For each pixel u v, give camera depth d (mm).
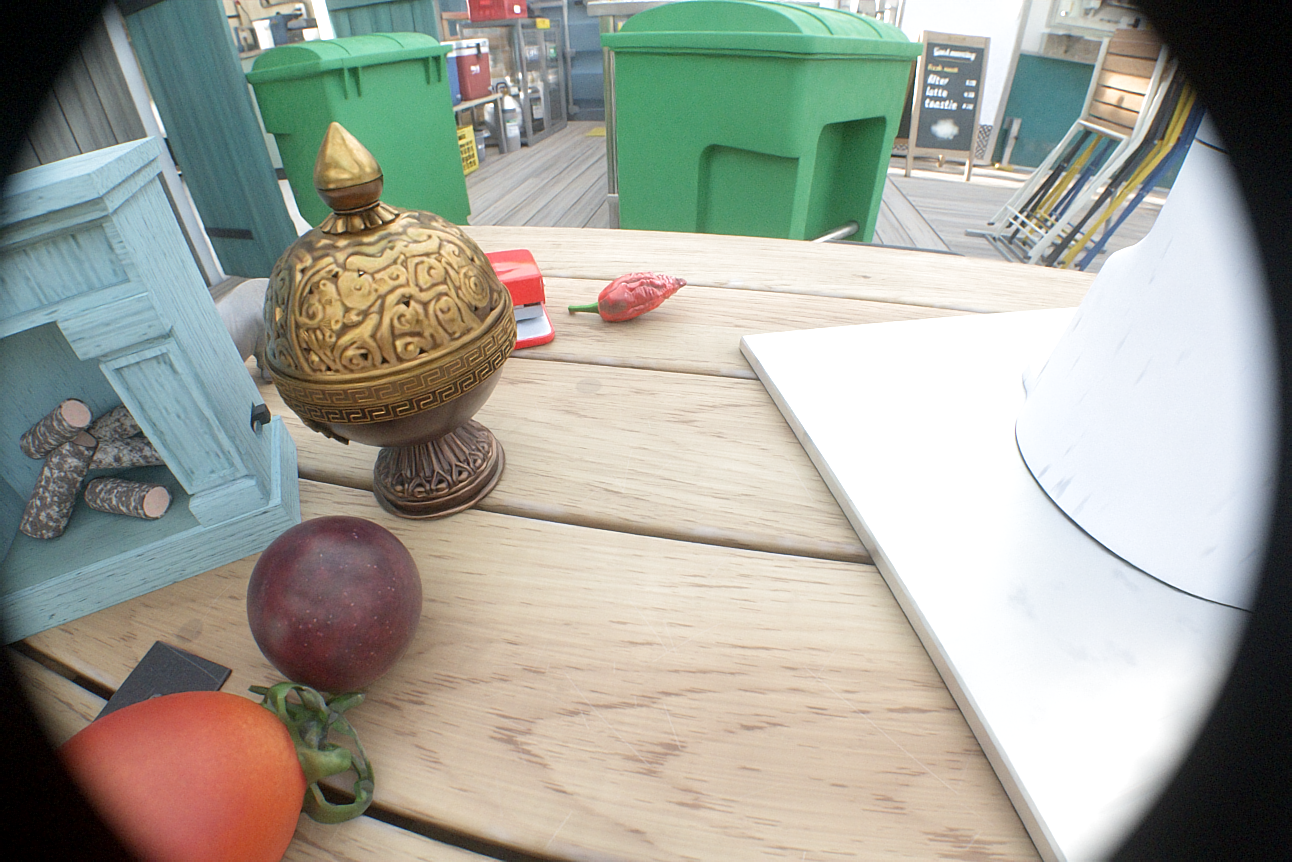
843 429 241
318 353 151
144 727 94
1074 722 131
